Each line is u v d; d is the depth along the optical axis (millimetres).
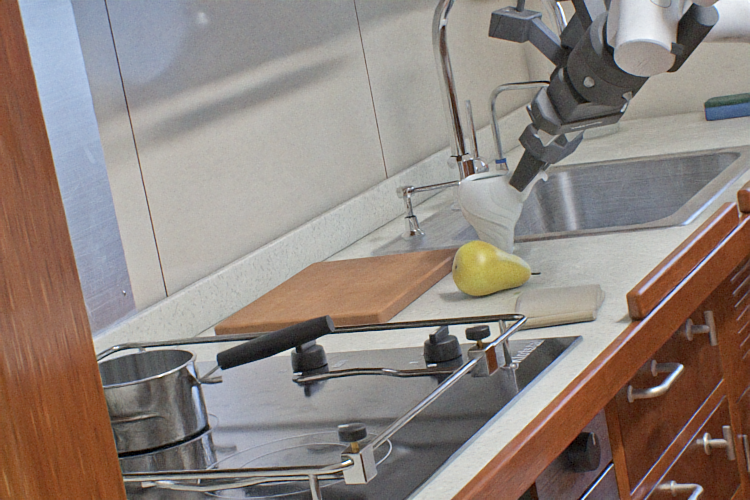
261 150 2662
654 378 2242
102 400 859
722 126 3292
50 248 833
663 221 2591
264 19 2703
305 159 2777
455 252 2555
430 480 1686
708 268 2329
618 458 2104
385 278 2470
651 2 2092
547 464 1795
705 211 2617
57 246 838
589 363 1974
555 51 2404
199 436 1948
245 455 1852
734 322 2570
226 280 2513
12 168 814
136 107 2385
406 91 3113
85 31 2299
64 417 832
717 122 3344
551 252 2538
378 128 3006
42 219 830
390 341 2220
